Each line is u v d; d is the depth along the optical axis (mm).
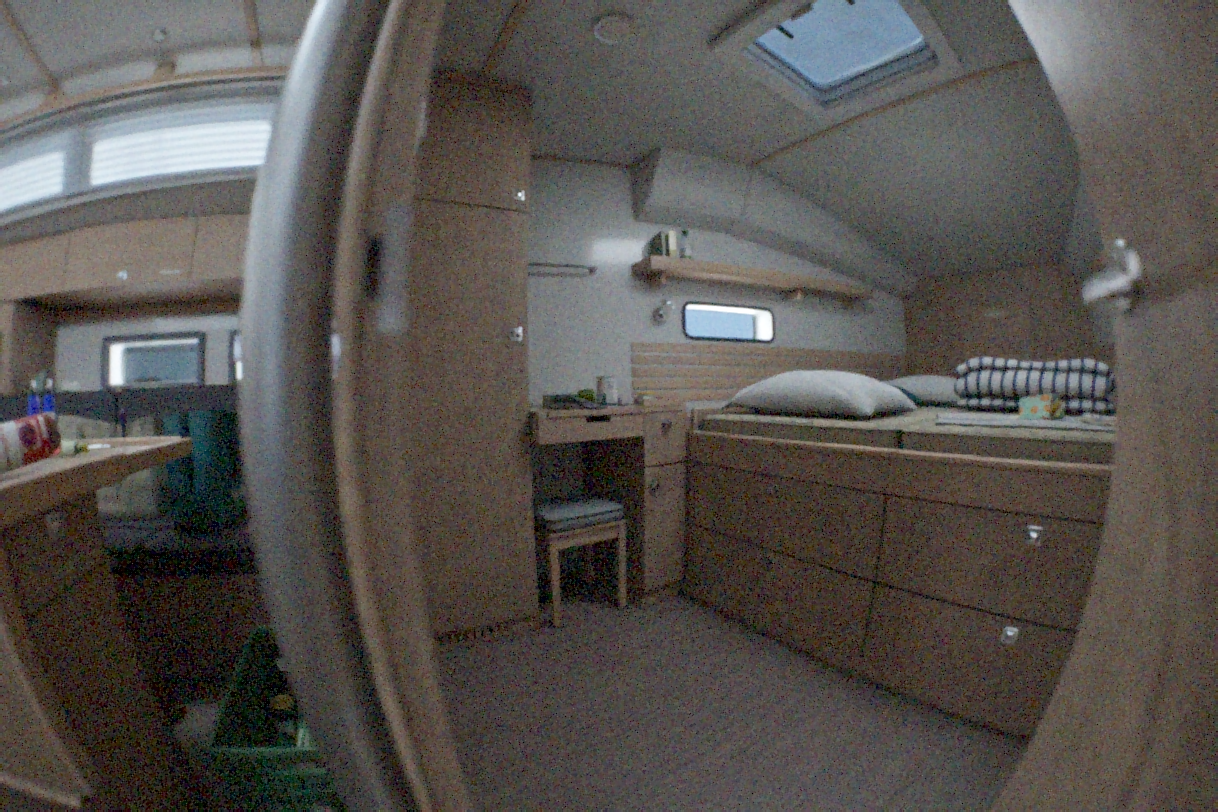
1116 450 219
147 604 665
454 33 935
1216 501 70
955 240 1782
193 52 658
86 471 314
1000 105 885
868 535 939
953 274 2098
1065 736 171
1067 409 862
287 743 629
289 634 280
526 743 798
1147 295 153
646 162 1782
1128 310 185
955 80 894
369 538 258
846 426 1047
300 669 281
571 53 1085
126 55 487
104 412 912
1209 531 72
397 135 256
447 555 1174
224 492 915
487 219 1214
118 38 405
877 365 2358
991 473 671
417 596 274
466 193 1175
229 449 967
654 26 959
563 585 1705
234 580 822
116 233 910
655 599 1523
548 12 894
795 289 2075
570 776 697
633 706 940
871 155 1471
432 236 1132
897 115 1193
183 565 737
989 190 1319
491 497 1245
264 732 612
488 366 1235
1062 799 119
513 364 1274
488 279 1225
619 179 1873
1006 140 1014
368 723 313
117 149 719
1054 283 1518
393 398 267
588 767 726
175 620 709
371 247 268
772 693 933
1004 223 1461
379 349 261
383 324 262
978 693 610
